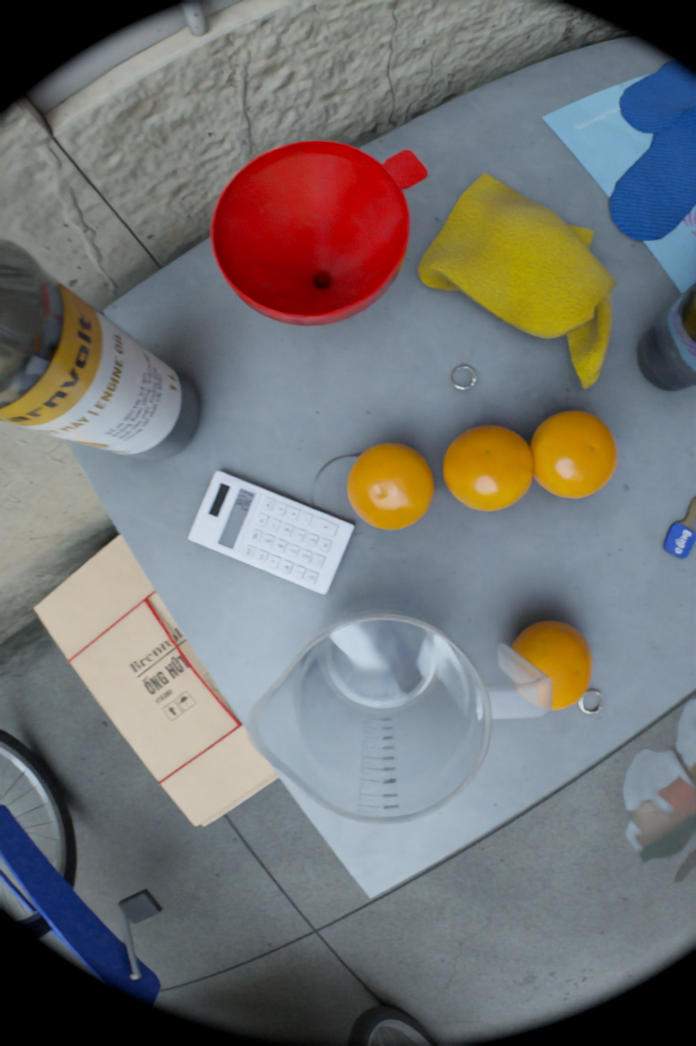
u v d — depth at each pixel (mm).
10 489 585
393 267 285
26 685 1229
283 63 291
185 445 387
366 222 302
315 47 291
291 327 389
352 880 1201
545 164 391
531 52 399
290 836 1207
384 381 386
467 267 372
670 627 377
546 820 1200
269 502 373
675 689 375
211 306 390
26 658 1232
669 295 386
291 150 276
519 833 1200
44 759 1221
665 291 386
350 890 1200
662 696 375
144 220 353
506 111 394
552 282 356
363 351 387
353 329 388
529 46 389
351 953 1192
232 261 288
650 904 1185
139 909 1022
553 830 1199
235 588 382
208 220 395
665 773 1199
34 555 838
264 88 303
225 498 375
